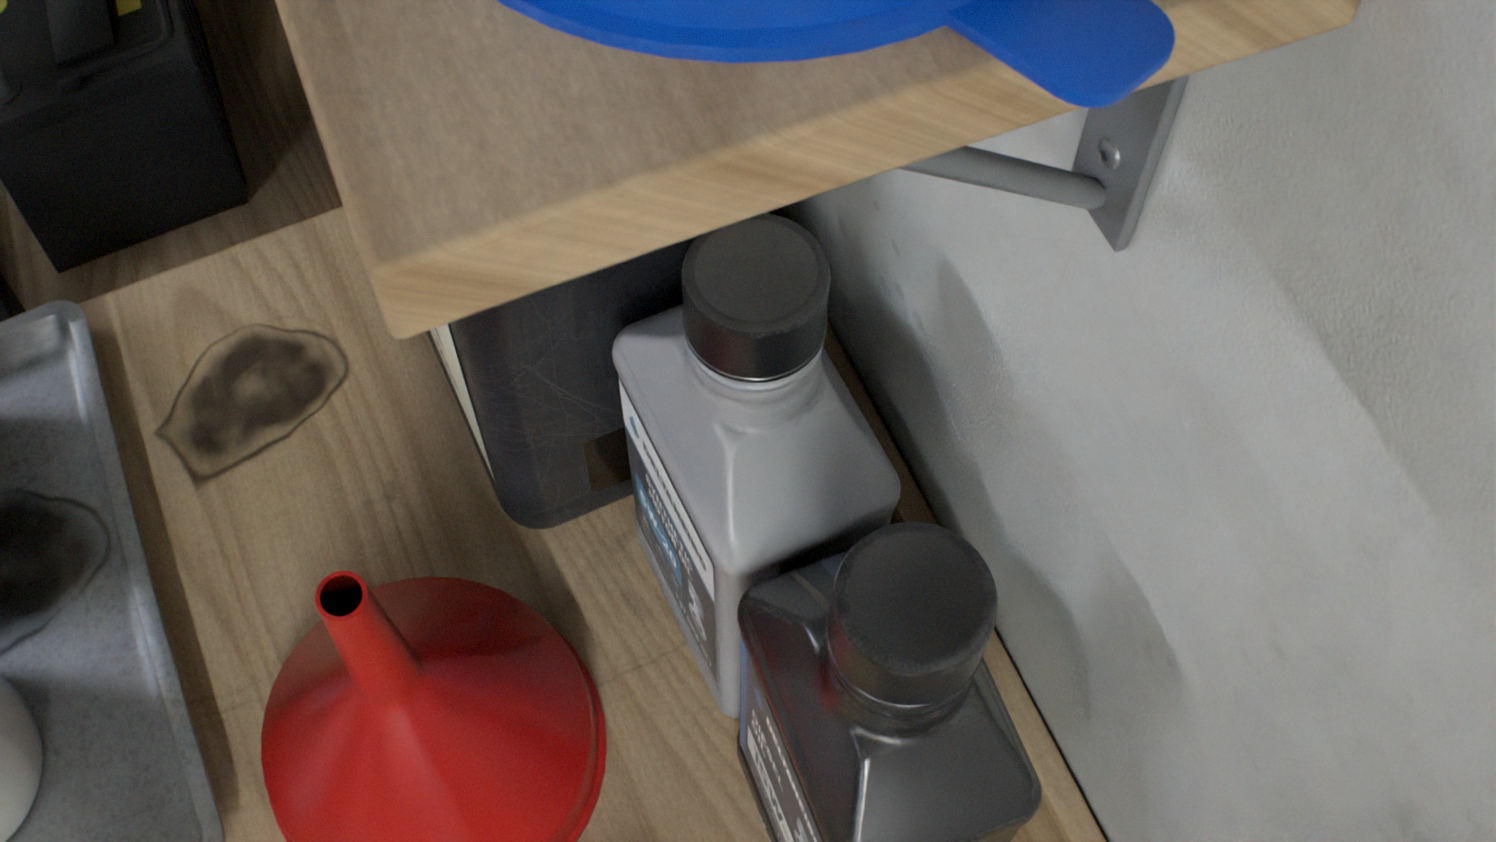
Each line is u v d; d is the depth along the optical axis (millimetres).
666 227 217
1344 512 309
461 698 564
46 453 698
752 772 596
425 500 692
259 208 1170
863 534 521
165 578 670
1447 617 284
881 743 439
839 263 588
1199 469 366
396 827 566
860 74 216
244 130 1210
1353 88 256
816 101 213
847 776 443
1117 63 214
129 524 659
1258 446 334
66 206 1082
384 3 223
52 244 1107
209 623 660
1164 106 311
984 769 448
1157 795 465
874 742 439
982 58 218
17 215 1169
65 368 721
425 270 202
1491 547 263
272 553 677
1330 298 287
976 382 492
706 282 447
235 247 761
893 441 604
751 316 442
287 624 661
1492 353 245
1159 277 351
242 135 1207
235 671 650
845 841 446
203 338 733
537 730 590
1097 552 446
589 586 672
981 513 534
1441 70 231
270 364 726
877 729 436
